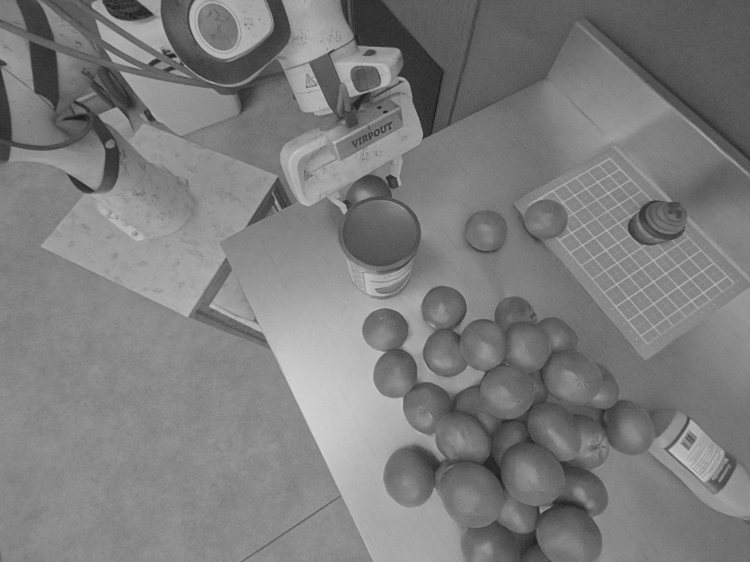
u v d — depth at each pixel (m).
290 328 0.483
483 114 0.603
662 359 0.462
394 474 0.381
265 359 1.355
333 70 0.337
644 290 0.491
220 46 0.297
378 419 0.442
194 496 1.203
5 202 1.609
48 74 0.446
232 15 0.287
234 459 1.240
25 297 1.453
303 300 0.496
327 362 0.467
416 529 0.402
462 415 0.367
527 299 0.492
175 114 1.585
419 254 0.517
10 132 0.438
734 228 0.484
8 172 1.665
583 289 0.495
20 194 1.622
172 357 1.363
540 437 0.362
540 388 0.404
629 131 0.545
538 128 0.592
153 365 1.353
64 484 1.221
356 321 0.485
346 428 0.439
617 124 0.557
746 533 0.397
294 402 1.301
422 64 1.081
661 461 0.406
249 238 0.530
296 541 1.156
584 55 0.548
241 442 1.258
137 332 1.398
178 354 1.366
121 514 1.188
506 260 0.512
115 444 1.261
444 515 0.407
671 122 0.487
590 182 0.551
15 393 1.325
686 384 0.451
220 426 1.277
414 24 1.025
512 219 0.535
